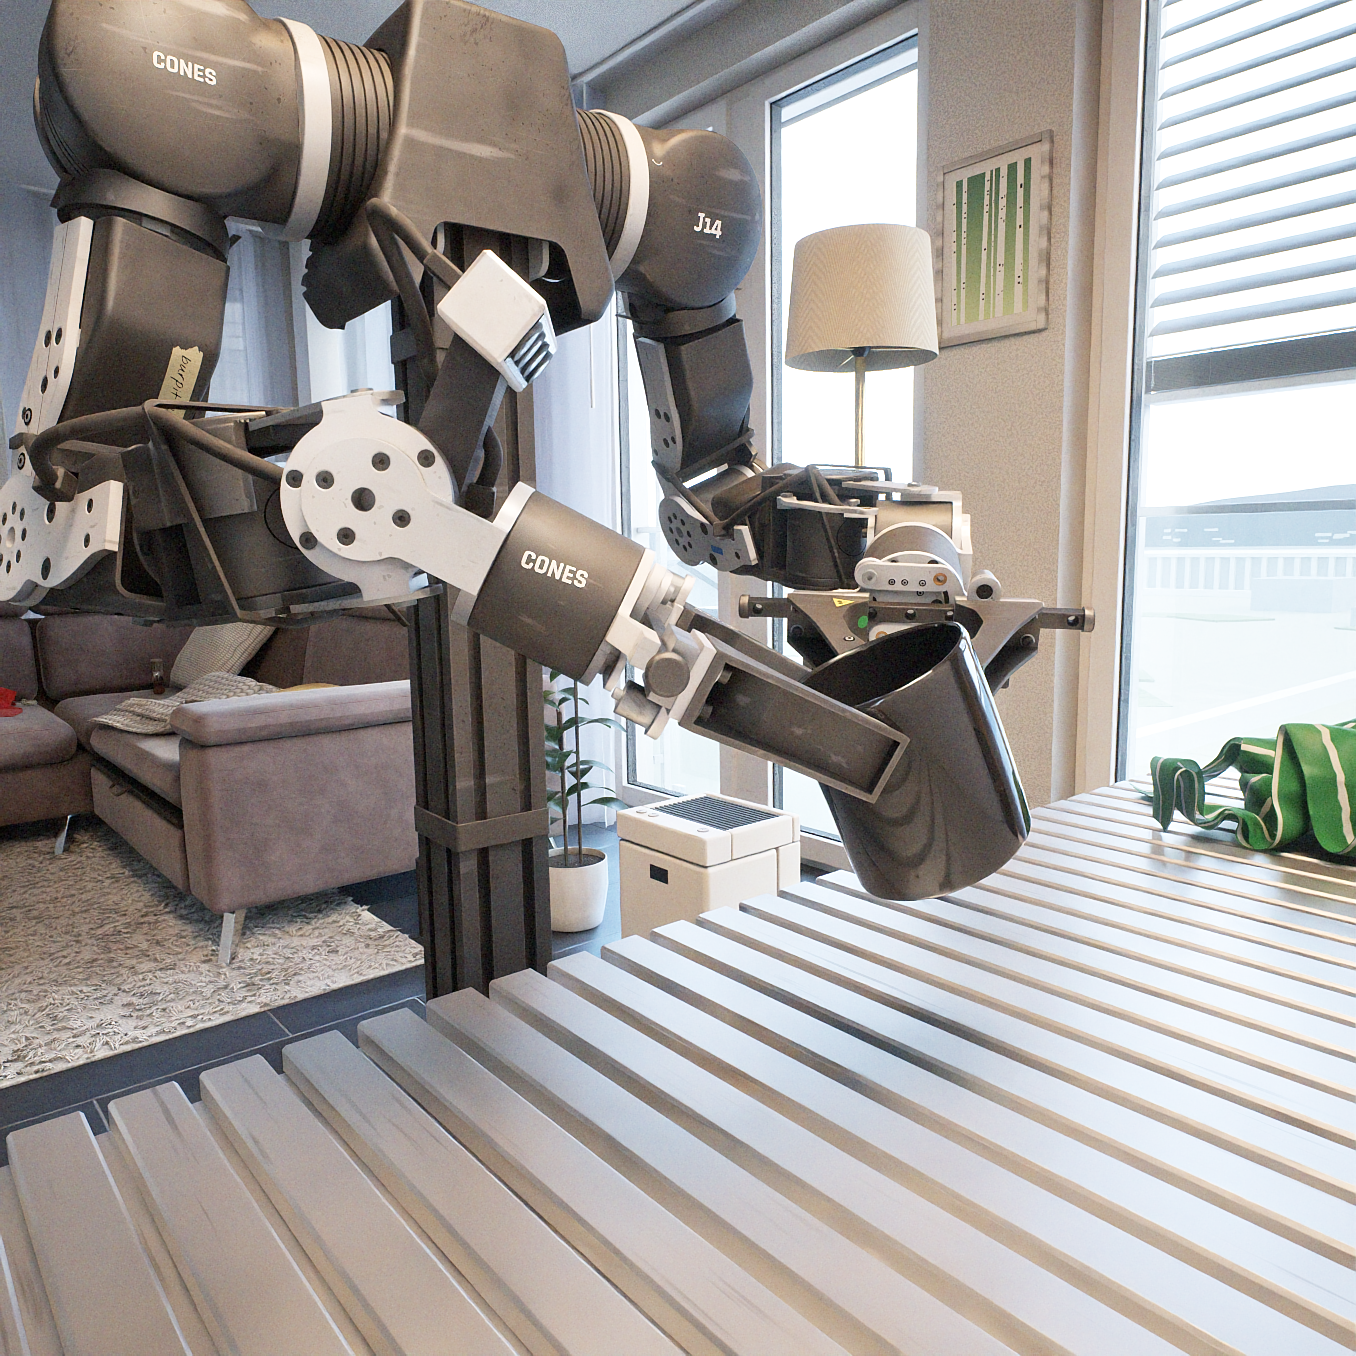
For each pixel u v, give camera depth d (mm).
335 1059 416
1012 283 2222
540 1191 332
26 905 2775
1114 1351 260
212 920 2650
